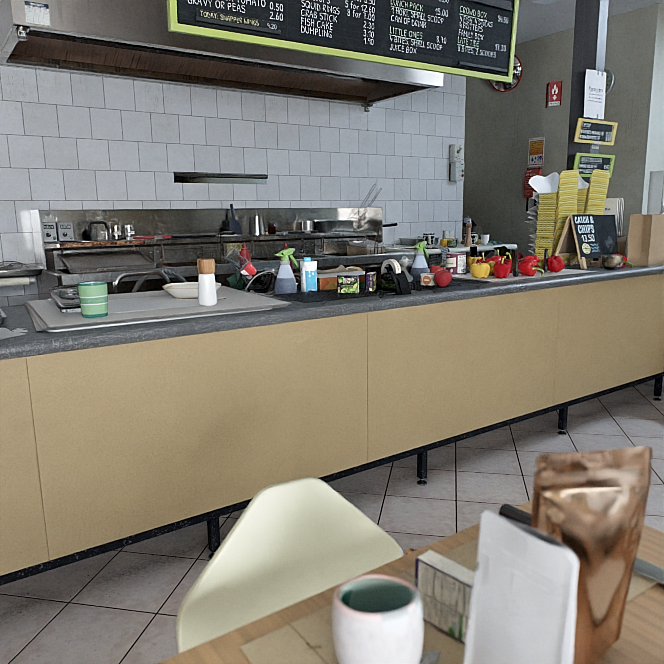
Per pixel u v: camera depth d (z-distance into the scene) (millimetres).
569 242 3555
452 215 6026
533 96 6422
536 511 588
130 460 1859
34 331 1779
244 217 4717
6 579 1746
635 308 3418
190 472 1982
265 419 2117
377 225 5146
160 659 1659
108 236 4156
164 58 4090
